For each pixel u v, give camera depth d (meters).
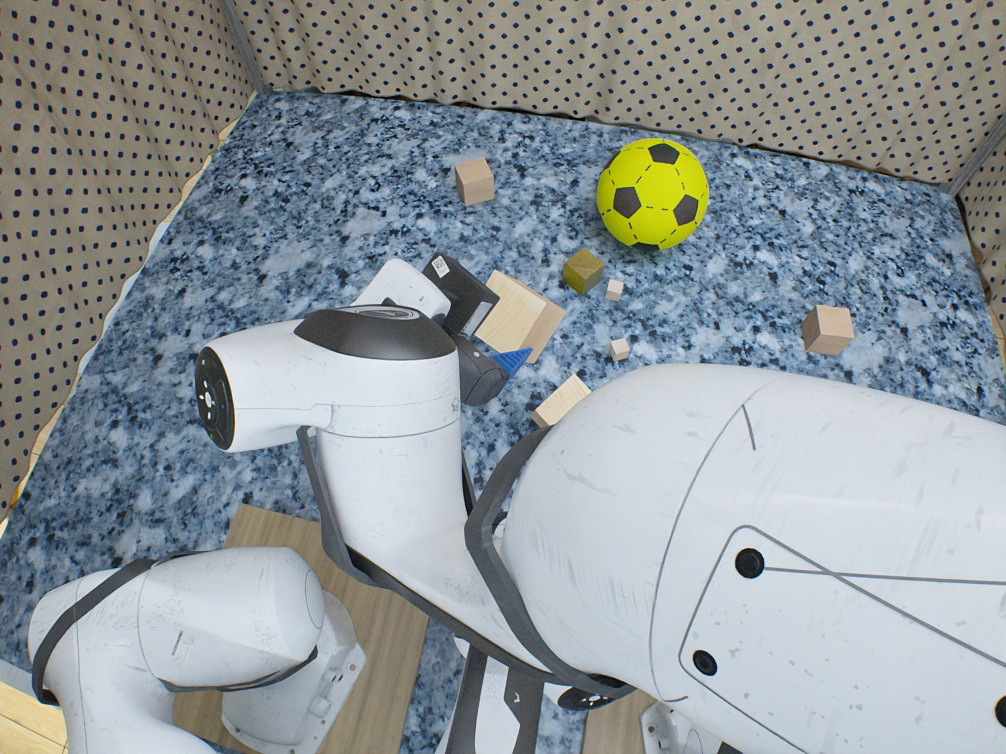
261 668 0.395
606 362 0.935
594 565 0.147
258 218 1.097
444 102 1.259
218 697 0.677
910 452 0.110
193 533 0.795
